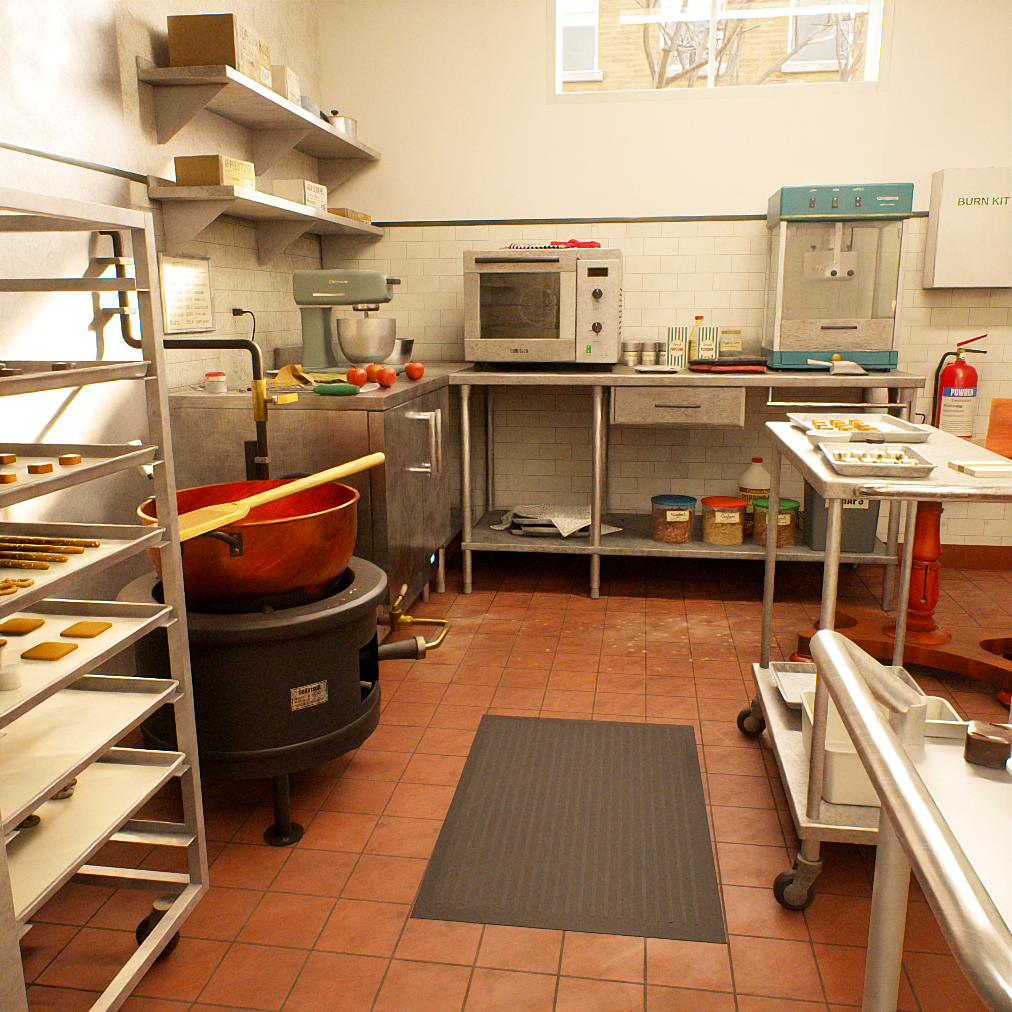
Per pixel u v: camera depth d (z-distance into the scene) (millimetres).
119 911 1778
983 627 3311
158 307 1436
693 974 1603
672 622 3381
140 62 2571
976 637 2892
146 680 1552
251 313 3210
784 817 2092
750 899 1804
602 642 3184
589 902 1788
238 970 1618
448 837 2012
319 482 2228
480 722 2574
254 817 2103
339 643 2010
